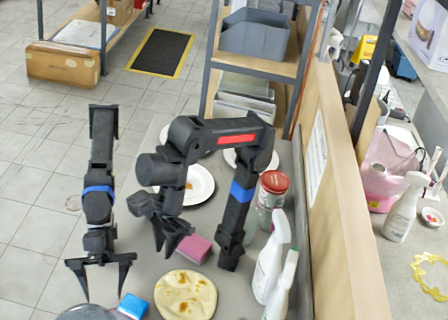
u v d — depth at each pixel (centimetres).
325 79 153.8
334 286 95.7
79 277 92.5
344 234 93.8
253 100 216.9
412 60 94.8
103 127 109.3
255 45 195.2
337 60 210.5
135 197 86.0
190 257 125.6
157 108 370.7
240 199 110.4
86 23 434.2
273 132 101.6
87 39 403.7
